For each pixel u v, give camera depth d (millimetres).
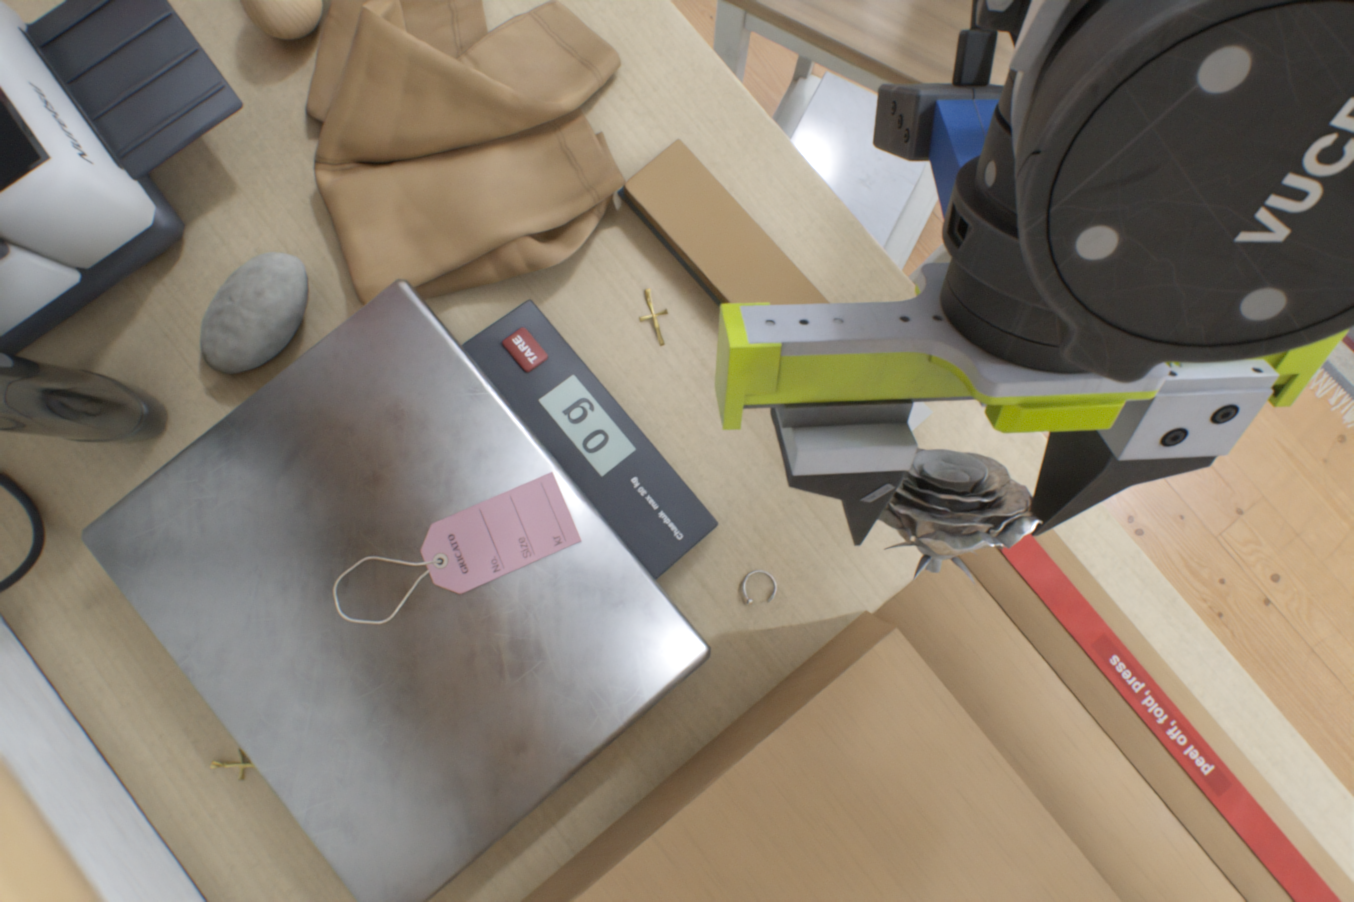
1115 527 505
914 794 423
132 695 492
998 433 510
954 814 422
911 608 497
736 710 493
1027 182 123
